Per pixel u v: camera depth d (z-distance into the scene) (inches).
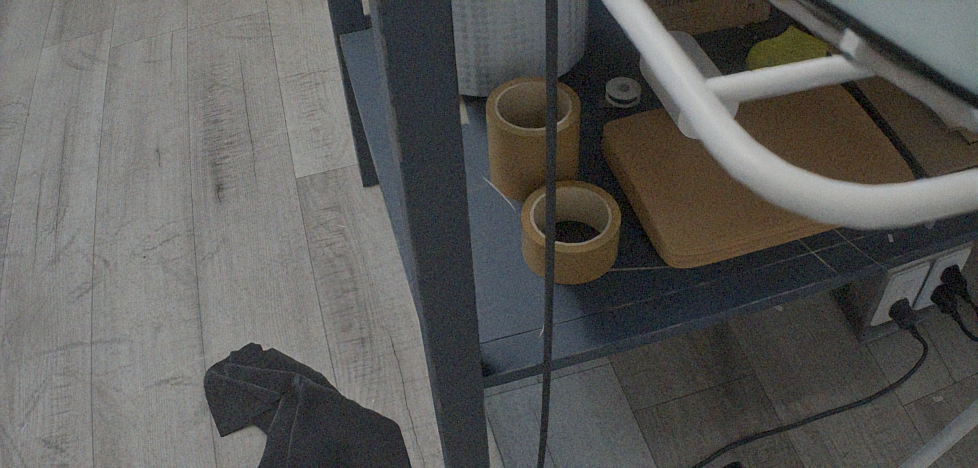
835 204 6.15
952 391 43.23
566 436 43.49
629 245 36.28
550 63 20.00
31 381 46.72
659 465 41.99
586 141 40.74
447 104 22.53
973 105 6.37
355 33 47.75
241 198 56.29
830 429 42.50
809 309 47.91
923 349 45.34
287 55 66.92
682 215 35.36
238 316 49.65
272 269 52.00
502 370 32.44
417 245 25.92
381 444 43.52
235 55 67.46
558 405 44.77
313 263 52.18
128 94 65.05
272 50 67.54
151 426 44.63
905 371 44.47
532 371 32.79
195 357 47.74
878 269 35.19
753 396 44.31
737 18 46.31
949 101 6.51
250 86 64.49
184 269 52.30
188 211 55.73
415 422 44.48
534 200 35.66
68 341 48.72
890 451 41.20
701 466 41.54
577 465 42.31
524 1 38.54
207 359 47.63
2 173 59.71
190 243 53.77
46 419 44.91
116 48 69.78
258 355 47.41
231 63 66.75
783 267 35.02
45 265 53.05
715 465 41.73
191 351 48.04
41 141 61.93
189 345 48.33
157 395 46.01
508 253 36.32
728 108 37.53
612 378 45.71
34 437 44.06
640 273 35.24
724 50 45.28
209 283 51.45
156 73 66.67
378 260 52.11
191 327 49.21
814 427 42.69
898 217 6.12
